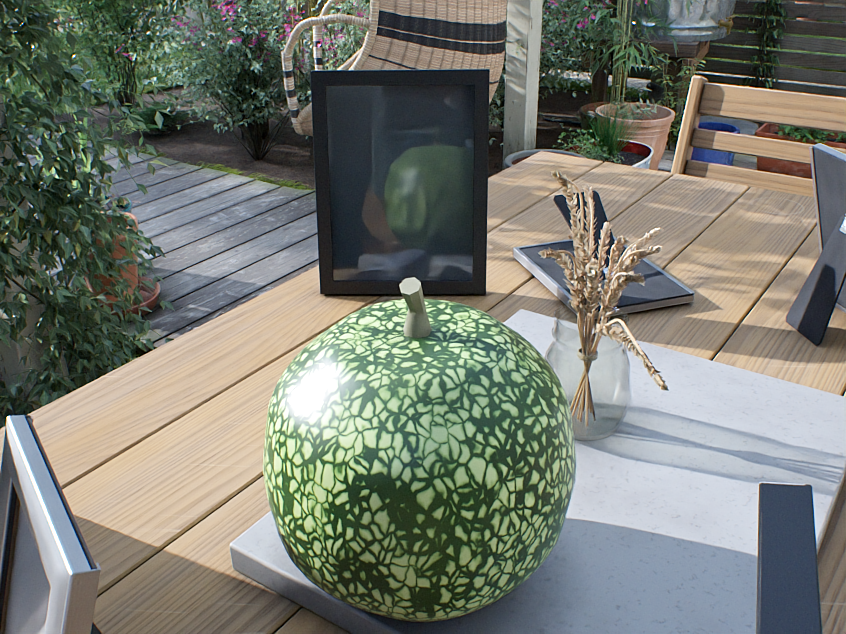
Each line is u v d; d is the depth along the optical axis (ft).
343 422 1.524
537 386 1.618
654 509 2.126
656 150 12.088
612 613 1.828
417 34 8.968
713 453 2.328
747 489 2.190
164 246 9.388
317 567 1.637
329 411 1.547
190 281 8.557
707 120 14.524
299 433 1.566
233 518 2.241
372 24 8.905
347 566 1.577
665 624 1.800
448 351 1.605
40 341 5.828
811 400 2.556
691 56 13.427
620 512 2.118
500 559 1.580
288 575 1.944
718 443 2.369
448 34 9.026
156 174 11.706
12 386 5.767
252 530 2.077
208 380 2.864
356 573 1.578
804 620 0.808
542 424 1.577
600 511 2.122
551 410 1.609
